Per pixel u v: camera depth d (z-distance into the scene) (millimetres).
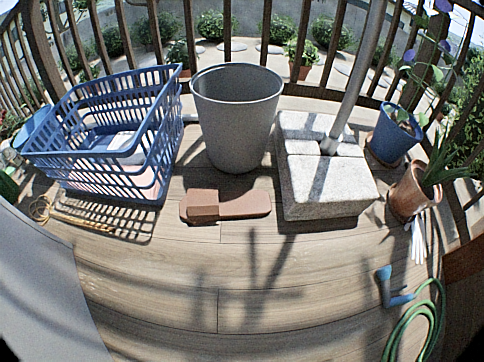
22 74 391
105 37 2242
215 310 344
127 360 215
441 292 244
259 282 390
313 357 250
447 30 216
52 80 495
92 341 198
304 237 459
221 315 337
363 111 1643
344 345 256
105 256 396
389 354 186
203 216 454
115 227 455
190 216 451
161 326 304
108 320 282
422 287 285
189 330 306
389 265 345
